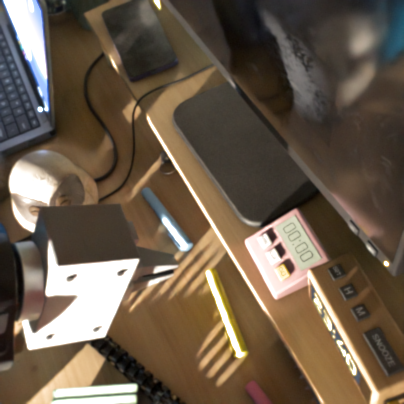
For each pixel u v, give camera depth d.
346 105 0.467
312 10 0.452
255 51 0.576
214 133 0.771
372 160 0.468
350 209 0.542
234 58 0.632
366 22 0.399
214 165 0.744
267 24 0.524
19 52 1.054
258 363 0.725
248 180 0.724
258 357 0.728
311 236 0.648
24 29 0.964
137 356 0.753
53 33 1.104
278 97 0.574
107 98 0.999
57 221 0.481
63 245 0.467
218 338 0.748
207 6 0.638
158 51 0.873
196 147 0.763
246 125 0.770
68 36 1.094
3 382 0.764
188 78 0.848
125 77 0.868
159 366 0.741
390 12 0.373
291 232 0.658
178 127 0.786
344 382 0.596
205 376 0.726
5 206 0.910
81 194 0.777
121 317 0.784
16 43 1.068
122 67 0.880
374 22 0.391
